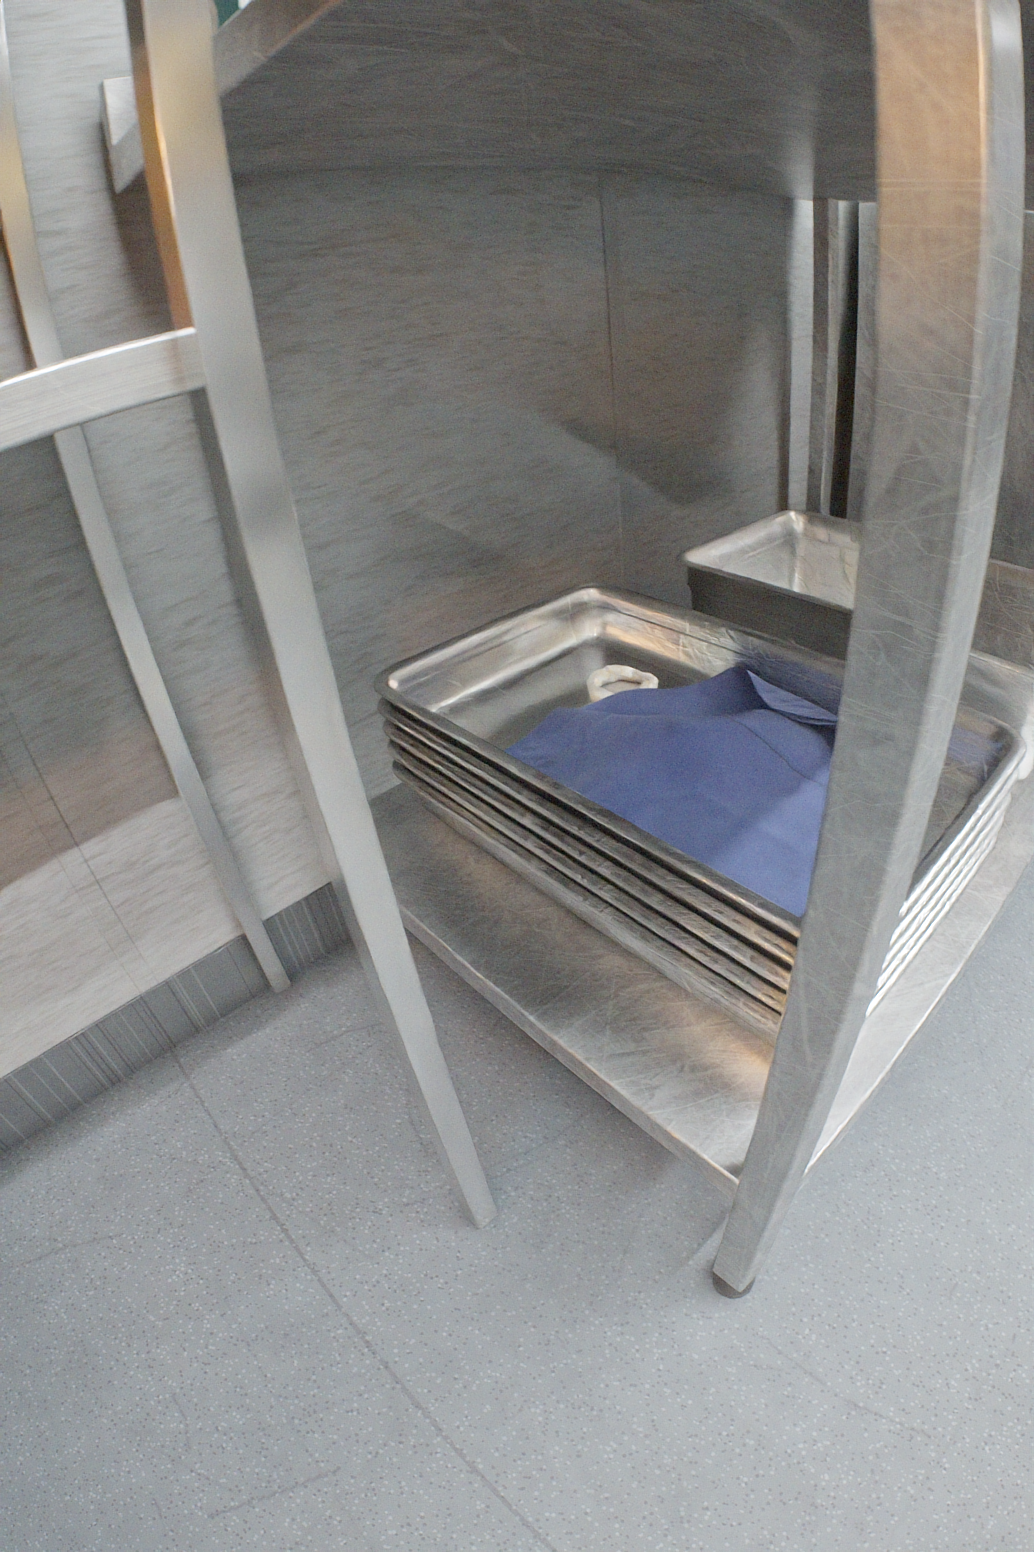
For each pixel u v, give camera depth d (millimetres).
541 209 718
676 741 652
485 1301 592
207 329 225
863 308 1102
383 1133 742
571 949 646
